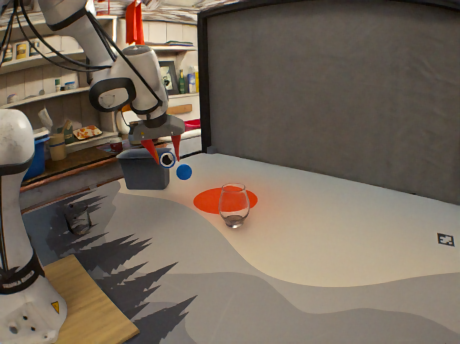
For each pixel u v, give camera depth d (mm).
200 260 600
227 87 1338
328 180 1054
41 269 353
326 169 1113
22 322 280
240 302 468
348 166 1051
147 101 583
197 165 1294
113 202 906
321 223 736
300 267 558
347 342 341
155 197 947
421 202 795
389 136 897
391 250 568
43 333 307
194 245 660
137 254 616
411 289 421
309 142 1145
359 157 1011
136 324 402
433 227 627
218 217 800
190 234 710
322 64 991
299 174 1133
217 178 1117
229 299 477
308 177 1095
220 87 1360
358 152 1008
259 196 934
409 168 859
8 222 279
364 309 406
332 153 1076
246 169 1216
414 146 826
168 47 1957
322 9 900
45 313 317
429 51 677
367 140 963
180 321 419
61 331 335
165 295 484
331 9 875
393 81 822
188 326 408
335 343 345
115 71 508
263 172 1171
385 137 906
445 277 417
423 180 841
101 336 349
